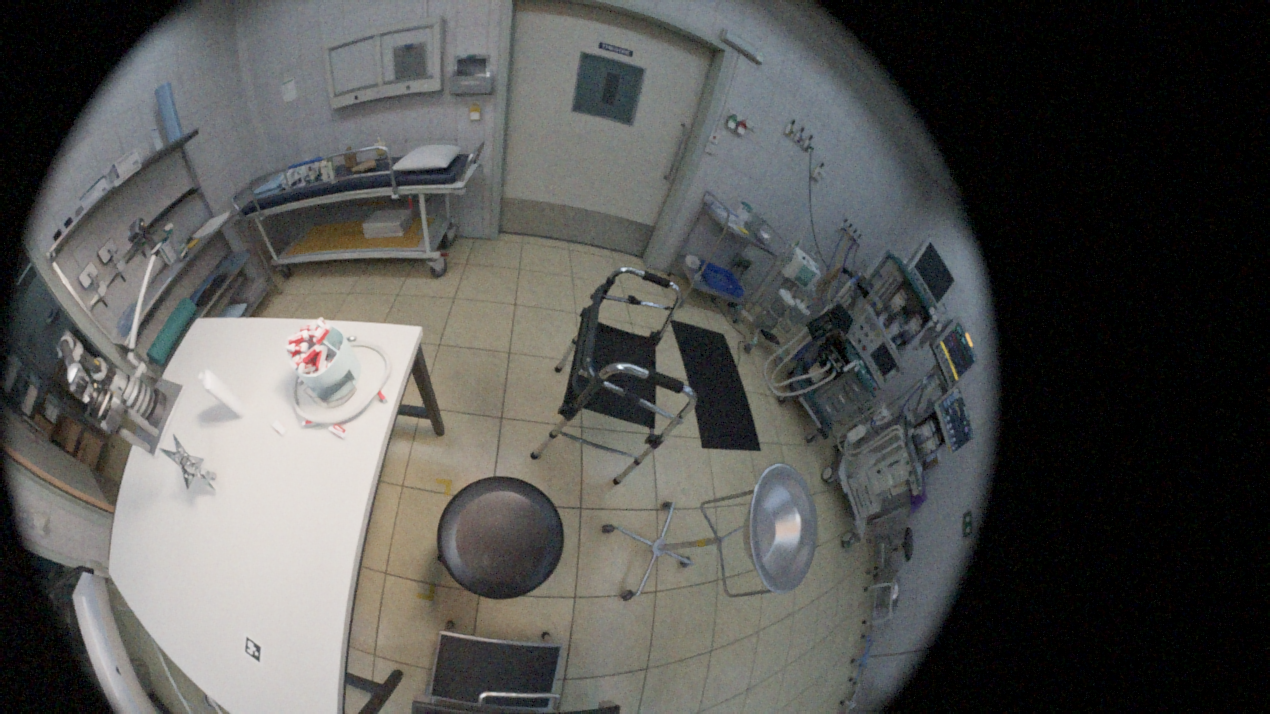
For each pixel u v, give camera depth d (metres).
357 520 0.511
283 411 0.622
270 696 0.239
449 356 1.624
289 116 1.150
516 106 1.379
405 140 1.528
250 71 0.620
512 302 1.881
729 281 1.958
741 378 1.688
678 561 1.077
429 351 1.637
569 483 1.287
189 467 0.397
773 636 0.730
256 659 0.288
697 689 0.669
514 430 1.414
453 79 1.083
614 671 0.806
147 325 0.851
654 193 1.788
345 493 0.538
